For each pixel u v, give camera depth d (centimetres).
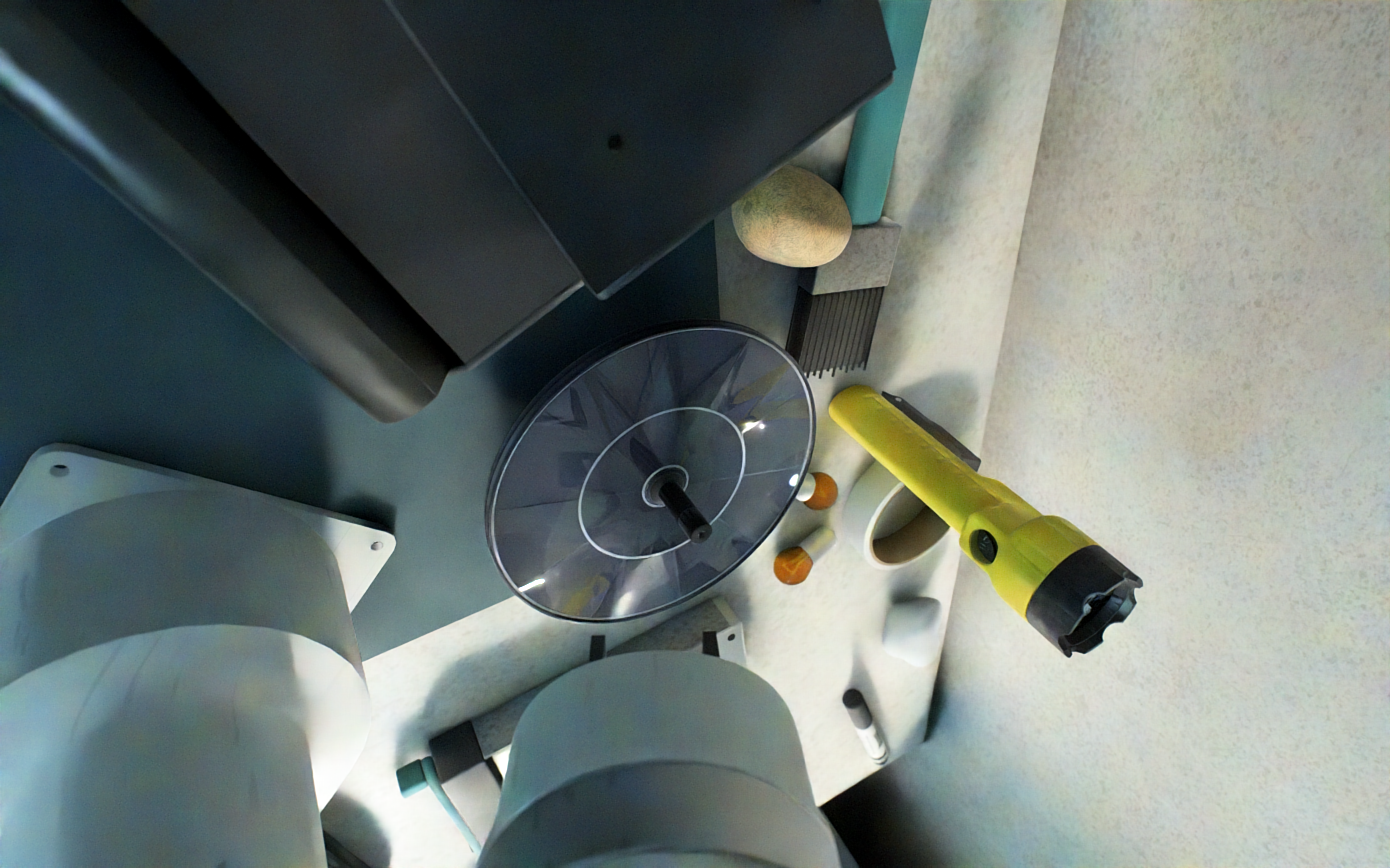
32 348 25.3
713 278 36.9
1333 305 34.9
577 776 15.5
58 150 23.1
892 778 95.1
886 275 40.6
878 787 100.0
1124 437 47.4
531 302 21.2
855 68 20.9
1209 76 36.2
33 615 24.4
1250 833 49.2
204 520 28.5
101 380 26.7
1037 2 38.0
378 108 17.0
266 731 25.5
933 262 43.9
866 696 68.0
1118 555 51.0
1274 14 33.2
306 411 30.7
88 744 23.3
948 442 43.5
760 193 32.4
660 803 14.6
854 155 36.4
